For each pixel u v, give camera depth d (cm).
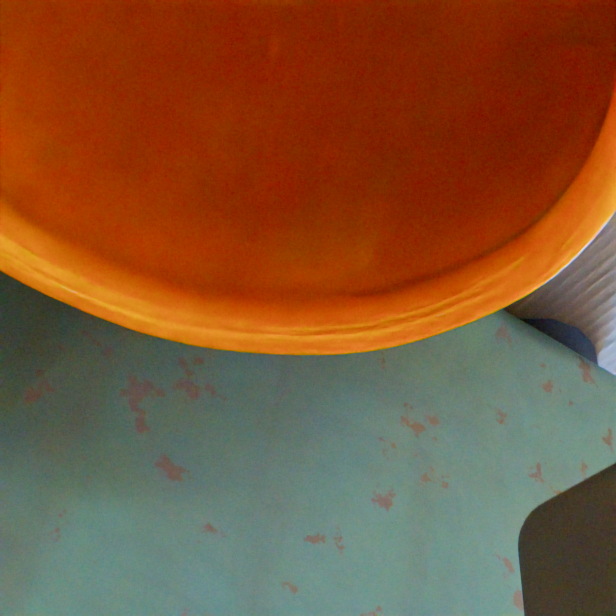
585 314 25.8
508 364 22.2
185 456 16.3
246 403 17.5
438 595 18.4
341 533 17.6
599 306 25.5
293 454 17.7
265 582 16.3
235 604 15.8
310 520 17.3
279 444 17.6
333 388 18.8
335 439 18.4
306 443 17.9
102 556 14.7
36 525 14.2
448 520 19.3
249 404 17.5
